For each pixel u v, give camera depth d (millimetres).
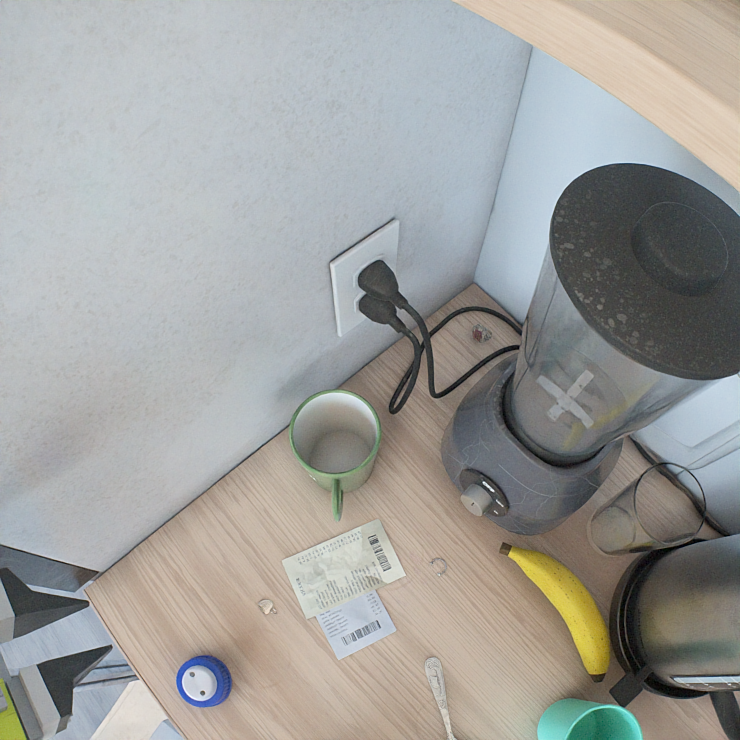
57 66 170
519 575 544
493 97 404
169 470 485
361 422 559
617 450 490
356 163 356
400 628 521
